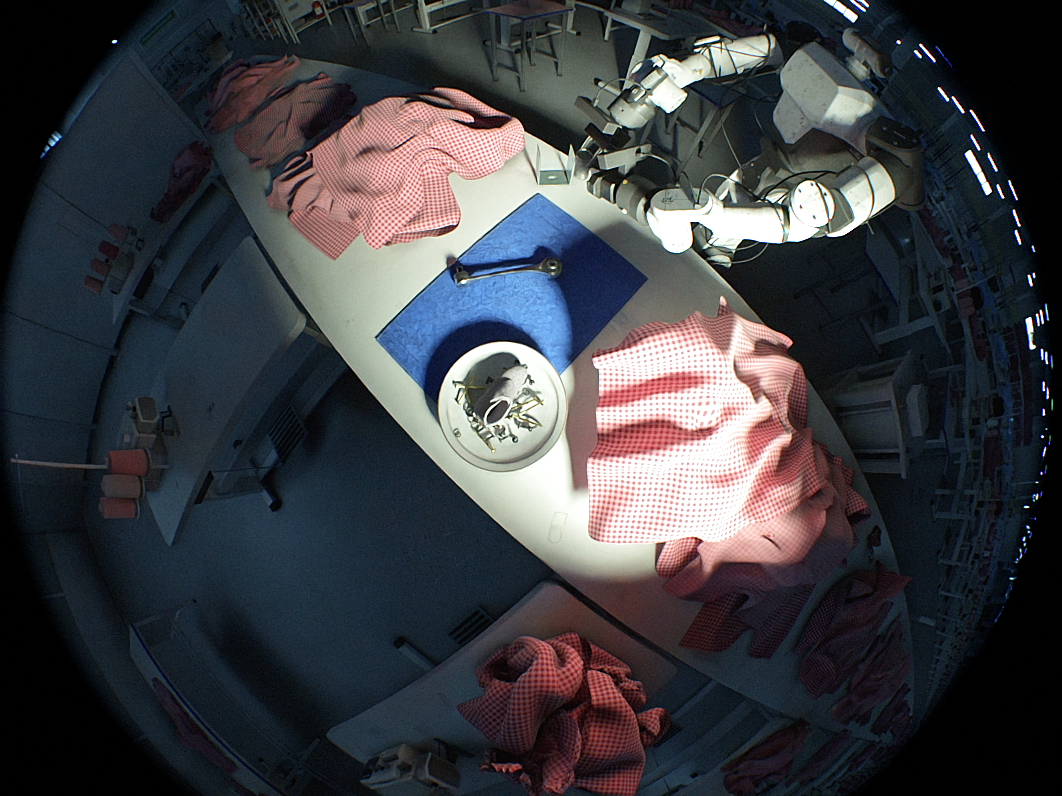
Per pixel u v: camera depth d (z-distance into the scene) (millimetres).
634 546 649
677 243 511
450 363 709
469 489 669
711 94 1023
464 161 688
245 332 724
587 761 313
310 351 1084
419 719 546
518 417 667
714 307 744
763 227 378
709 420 503
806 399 674
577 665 457
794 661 552
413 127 588
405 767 402
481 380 690
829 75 183
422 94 700
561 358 713
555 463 680
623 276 748
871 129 174
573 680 426
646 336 526
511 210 782
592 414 697
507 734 350
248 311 735
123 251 683
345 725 520
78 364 897
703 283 755
